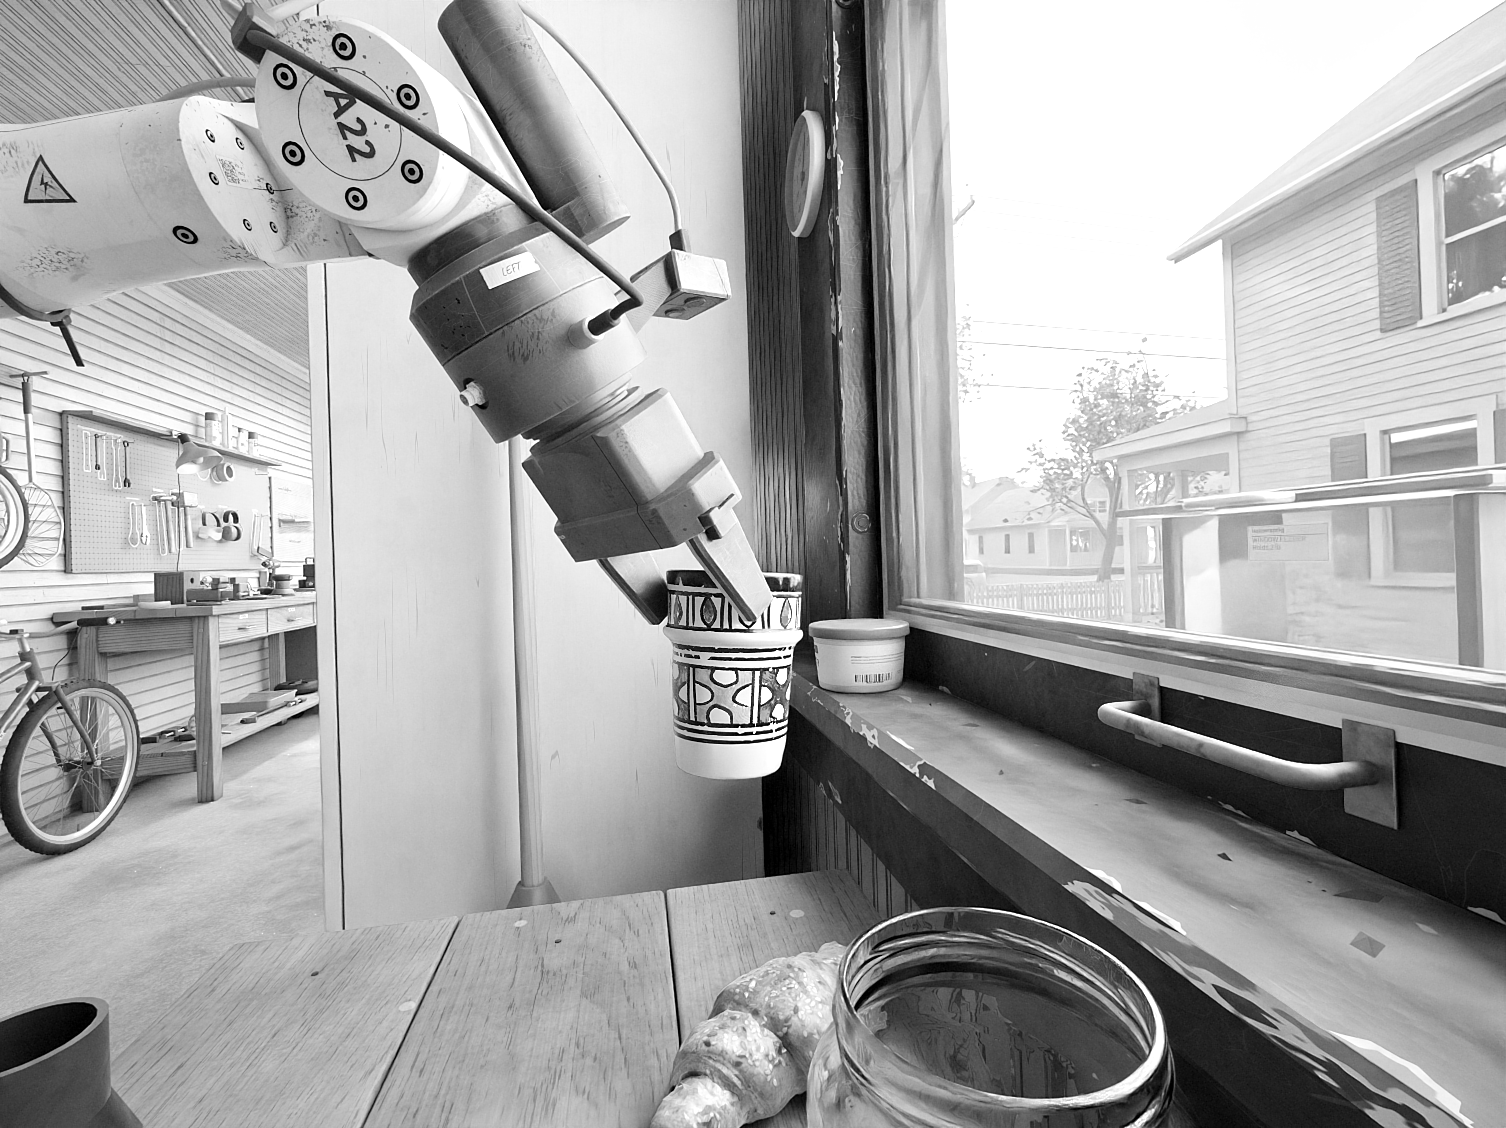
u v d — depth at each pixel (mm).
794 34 863
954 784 372
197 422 3995
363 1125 307
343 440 795
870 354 739
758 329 1303
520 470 761
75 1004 254
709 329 878
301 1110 311
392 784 801
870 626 626
